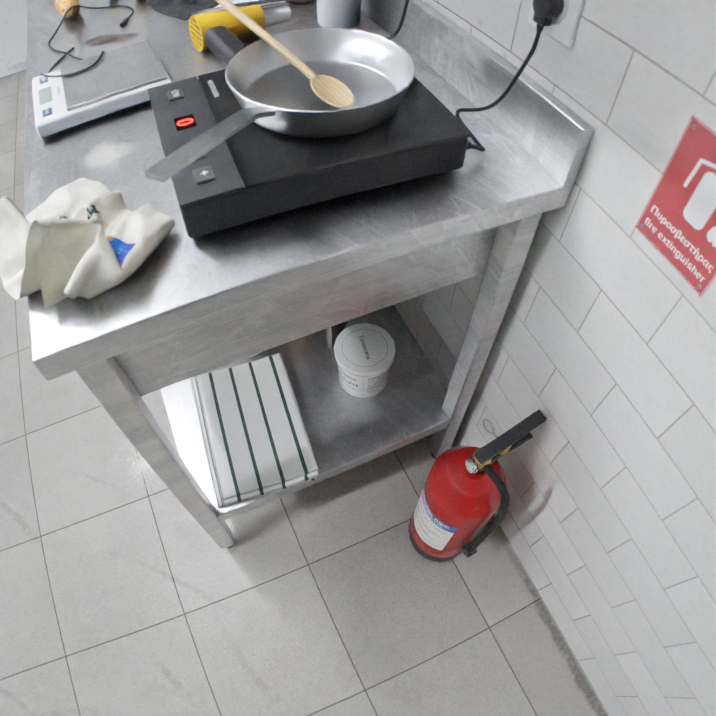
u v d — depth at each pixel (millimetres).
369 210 620
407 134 606
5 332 1622
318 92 625
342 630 1169
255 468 1116
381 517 1324
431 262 754
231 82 605
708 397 570
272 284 573
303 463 1118
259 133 604
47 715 1020
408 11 814
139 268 566
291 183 570
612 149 580
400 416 1202
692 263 529
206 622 1168
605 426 784
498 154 691
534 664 1121
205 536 1285
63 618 1147
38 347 506
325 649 1144
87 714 1029
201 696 1072
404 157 603
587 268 705
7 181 2083
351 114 560
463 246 757
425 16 777
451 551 1179
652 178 541
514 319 933
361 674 1114
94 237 524
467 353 995
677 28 435
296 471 1112
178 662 1112
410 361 1283
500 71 674
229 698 1074
